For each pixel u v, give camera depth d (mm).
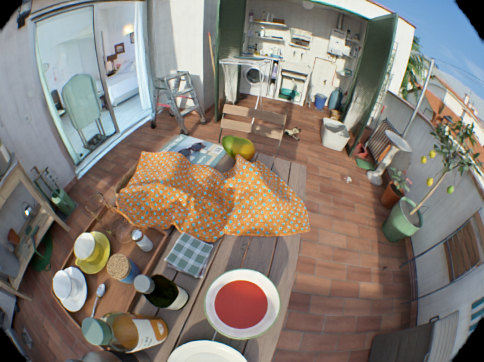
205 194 557
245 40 2877
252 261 420
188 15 1509
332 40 2331
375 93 1404
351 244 1187
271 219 508
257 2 2324
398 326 574
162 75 2277
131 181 525
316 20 2265
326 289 940
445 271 471
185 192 520
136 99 3256
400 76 1597
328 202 1503
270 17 2453
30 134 713
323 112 3182
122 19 2952
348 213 1416
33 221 753
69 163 1322
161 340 224
